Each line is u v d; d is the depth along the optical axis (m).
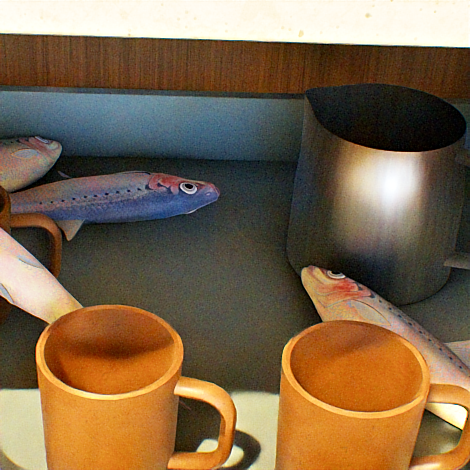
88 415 0.516
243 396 0.642
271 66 0.969
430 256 0.711
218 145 0.891
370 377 0.581
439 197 0.690
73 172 0.870
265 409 0.633
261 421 0.624
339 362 0.581
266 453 0.601
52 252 0.679
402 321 0.660
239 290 0.737
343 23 0.314
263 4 0.311
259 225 0.812
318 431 0.519
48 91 0.863
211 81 0.976
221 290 0.736
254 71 0.972
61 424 0.529
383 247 0.697
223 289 0.737
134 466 0.539
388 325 0.650
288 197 0.850
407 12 0.313
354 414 0.506
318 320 0.711
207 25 0.314
